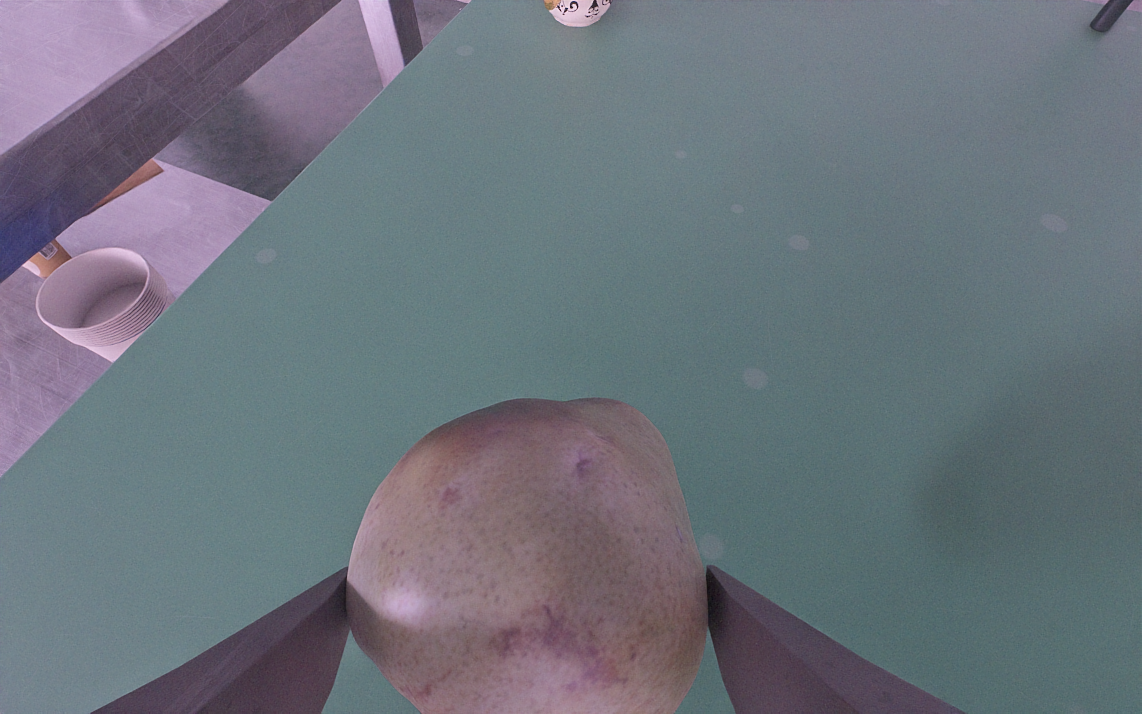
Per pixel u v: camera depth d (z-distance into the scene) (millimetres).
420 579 91
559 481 98
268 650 84
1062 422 228
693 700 178
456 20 370
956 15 379
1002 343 247
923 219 284
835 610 192
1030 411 231
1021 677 182
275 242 272
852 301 258
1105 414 230
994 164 305
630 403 231
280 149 1491
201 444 220
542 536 91
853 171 301
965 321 253
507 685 86
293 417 226
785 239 277
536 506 94
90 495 209
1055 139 316
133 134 385
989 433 226
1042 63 352
